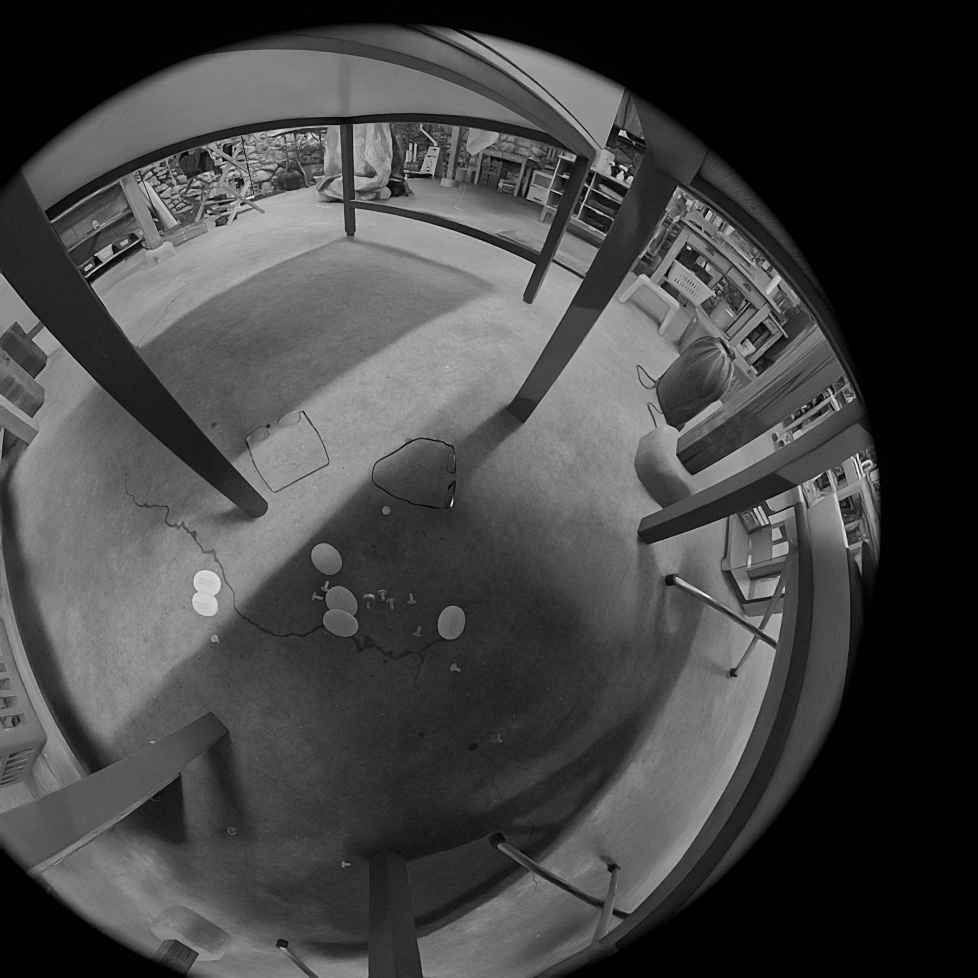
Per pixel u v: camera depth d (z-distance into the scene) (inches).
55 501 21.89
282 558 20.67
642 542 21.28
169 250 43.04
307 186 72.53
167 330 30.86
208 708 16.72
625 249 7.22
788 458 5.23
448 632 18.59
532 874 10.27
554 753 15.53
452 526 21.61
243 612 19.31
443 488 22.59
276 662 18.25
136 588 19.41
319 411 24.85
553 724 16.46
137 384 7.27
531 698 17.33
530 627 19.15
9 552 19.33
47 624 17.22
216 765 15.06
